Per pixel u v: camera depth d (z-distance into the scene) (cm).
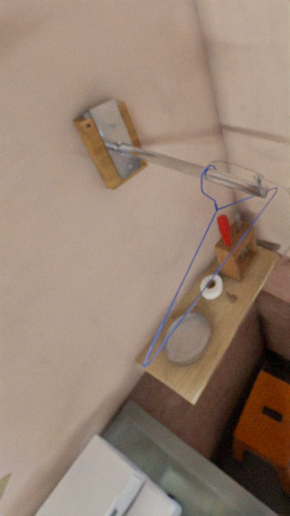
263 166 79.5
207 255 85.9
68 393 54.0
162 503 50.2
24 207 41.4
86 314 53.9
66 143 44.7
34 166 41.5
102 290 55.9
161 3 54.4
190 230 76.3
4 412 44.7
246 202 91.7
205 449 112.6
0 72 36.1
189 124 67.7
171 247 71.0
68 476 49.1
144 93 55.2
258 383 124.6
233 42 63.1
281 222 89.0
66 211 46.8
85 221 50.0
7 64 36.5
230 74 68.0
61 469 56.0
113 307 59.1
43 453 52.0
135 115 54.4
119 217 55.9
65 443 55.6
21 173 40.3
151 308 69.2
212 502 80.9
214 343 69.7
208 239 84.6
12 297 42.4
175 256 73.0
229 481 56.6
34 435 49.8
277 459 105.7
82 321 53.5
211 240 86.1
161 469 85.2
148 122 57.4
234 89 69.9
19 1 36.3
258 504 54.0
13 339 43.7
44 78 40.4
